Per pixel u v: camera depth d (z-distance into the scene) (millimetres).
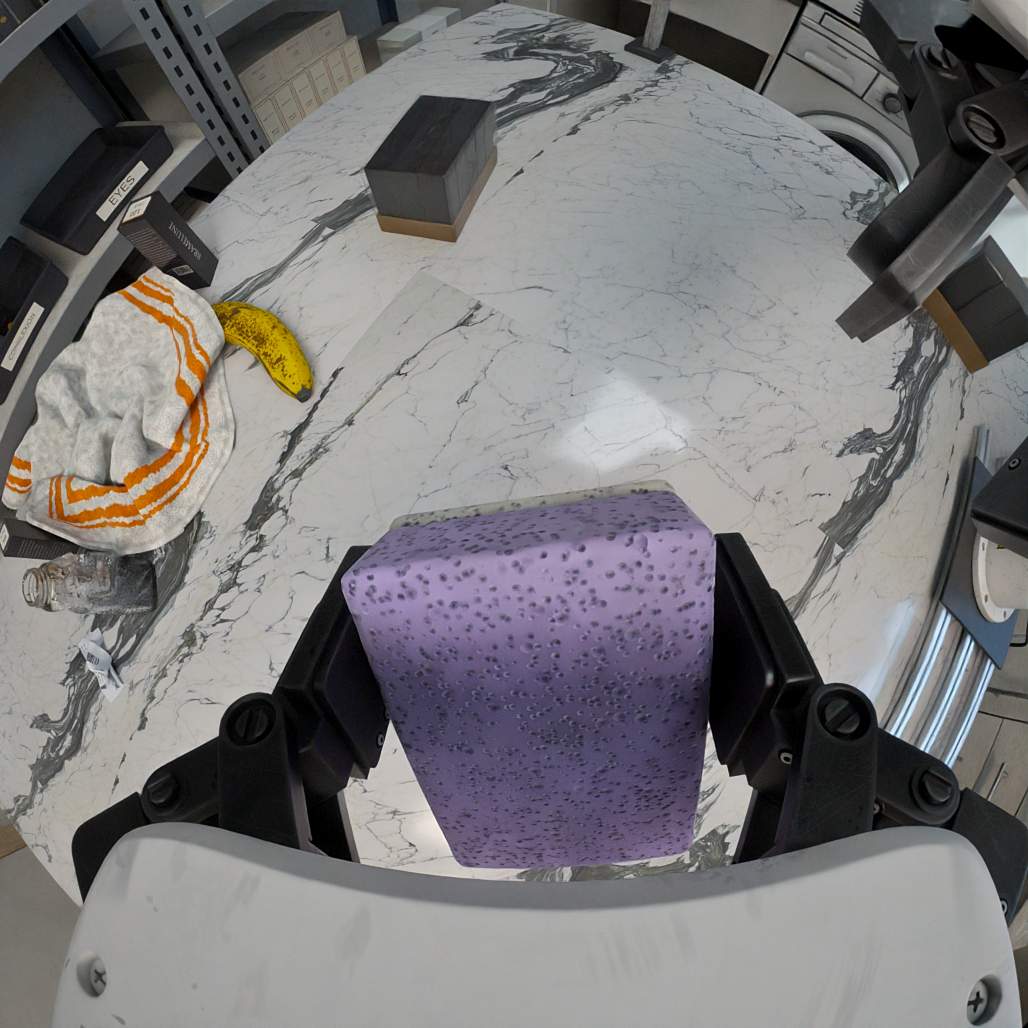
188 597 328
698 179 389
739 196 387
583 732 79
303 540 335
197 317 324
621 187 384
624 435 347
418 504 339
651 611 70
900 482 343
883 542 335
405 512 338
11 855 488
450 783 86
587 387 352
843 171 404
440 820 92
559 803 86
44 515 265
